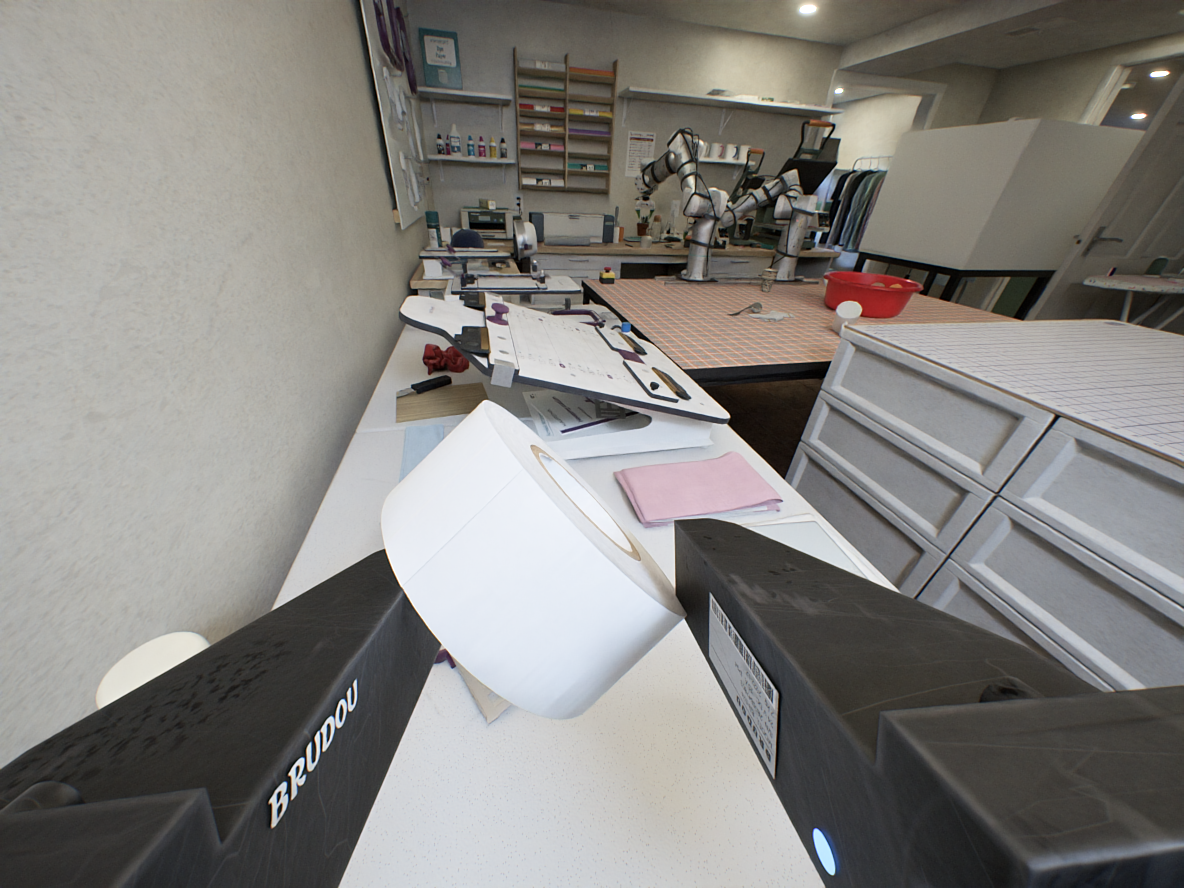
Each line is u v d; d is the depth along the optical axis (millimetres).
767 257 3032
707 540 97
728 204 2578
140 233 368
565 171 2911
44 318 282
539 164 2934
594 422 810
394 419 799
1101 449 650
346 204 958
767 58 2905
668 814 312
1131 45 2640
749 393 2746
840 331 1542
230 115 523
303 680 58
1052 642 730
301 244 697
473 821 304
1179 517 589
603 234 2851
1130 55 2639
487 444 87
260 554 504
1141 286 2007
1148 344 1065
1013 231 2488
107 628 306
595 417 828
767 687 62
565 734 355
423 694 377
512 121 2773
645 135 2989
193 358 420
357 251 1011
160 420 371
